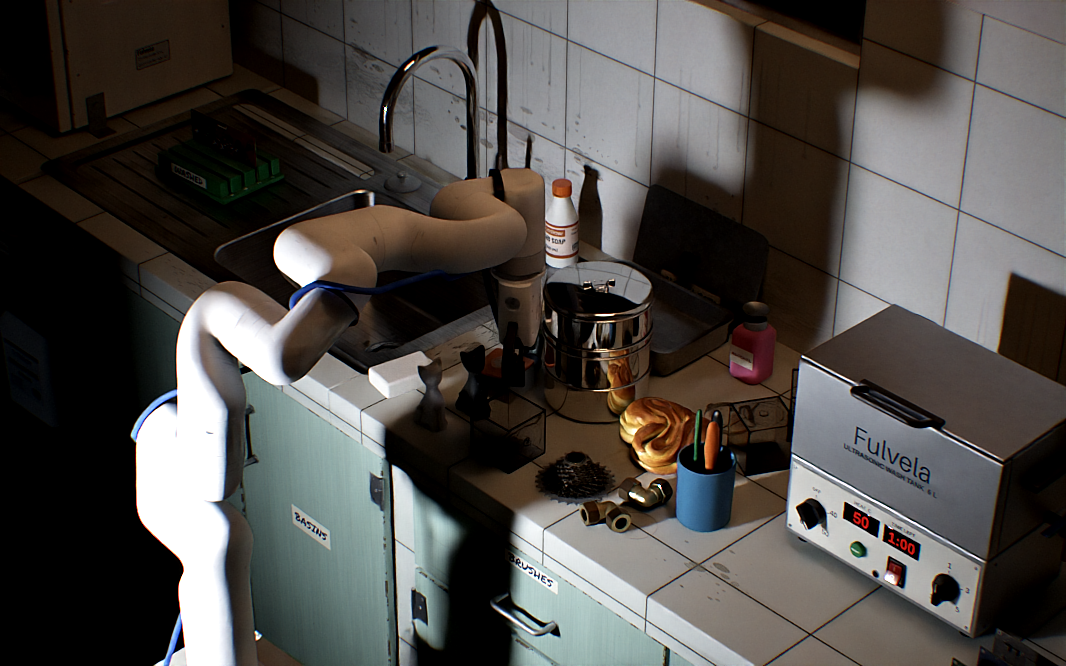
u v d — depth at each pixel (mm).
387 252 2563
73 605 3977
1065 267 2762
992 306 2887
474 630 3075
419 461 2998
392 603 3253
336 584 3345
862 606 2685
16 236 4086
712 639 2630
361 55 3809
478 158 3499
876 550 2679
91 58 3797
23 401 4384
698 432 2773
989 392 2581
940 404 2557
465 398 3048
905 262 2982
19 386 4368
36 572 4063
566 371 3009
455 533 3013
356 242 2531
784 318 3219
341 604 3358
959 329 2951
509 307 2777
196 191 3673
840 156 3001
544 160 3521
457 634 3116
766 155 3116
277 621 3558
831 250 3087
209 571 2590
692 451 2833
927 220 2920
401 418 3053
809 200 3083
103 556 4111
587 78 3358
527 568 2903
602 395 3013
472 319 3291
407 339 3601
